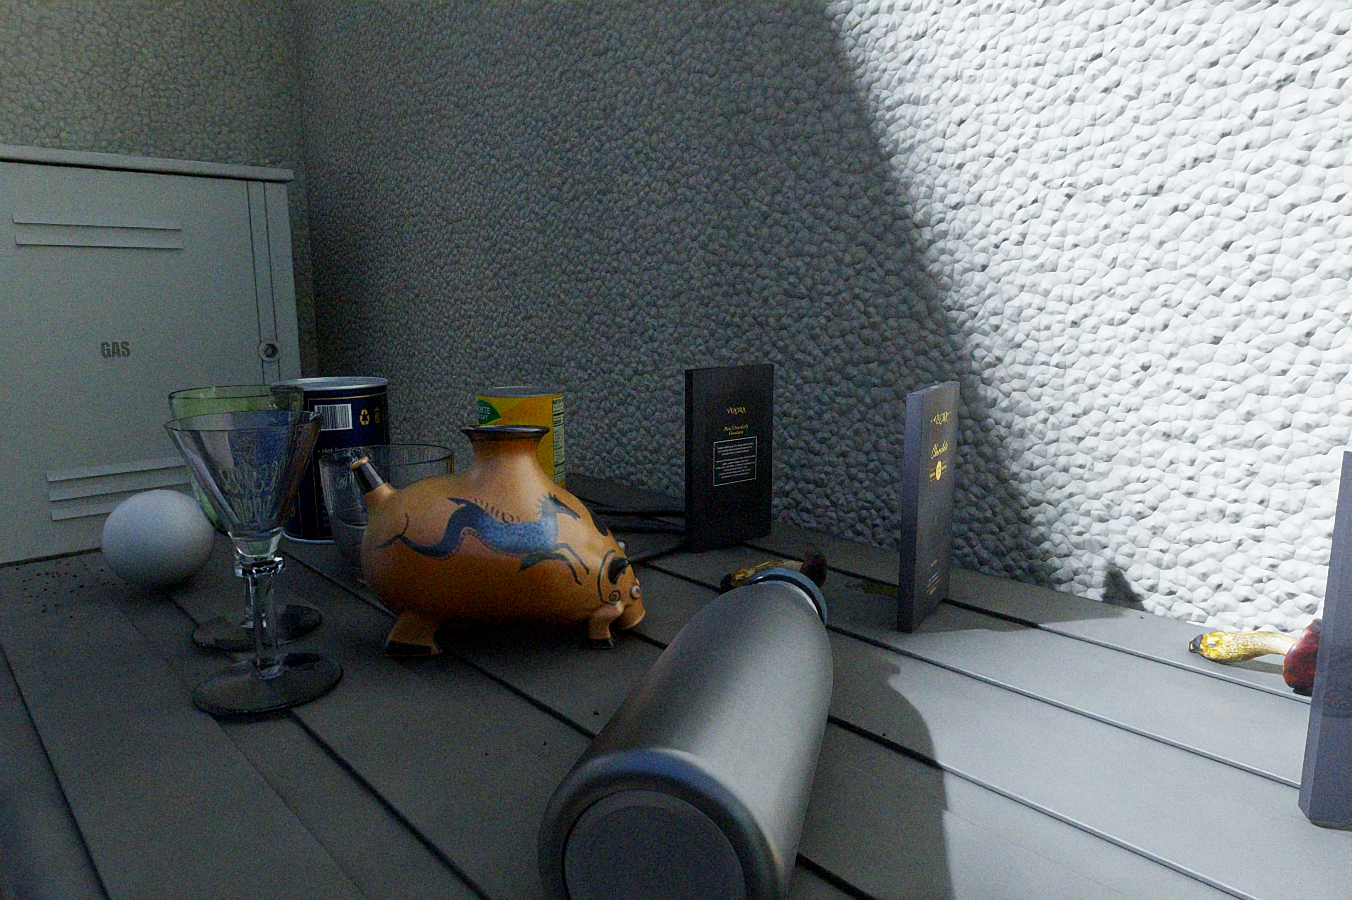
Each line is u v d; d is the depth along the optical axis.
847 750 0.372
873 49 0.663
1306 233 0.481
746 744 0.240
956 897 0.277
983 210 0.615
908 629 0.490
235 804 0.329
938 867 0.291
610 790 0.224
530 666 0.449
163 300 1.171
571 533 0.457
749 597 0.355
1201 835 0.308
